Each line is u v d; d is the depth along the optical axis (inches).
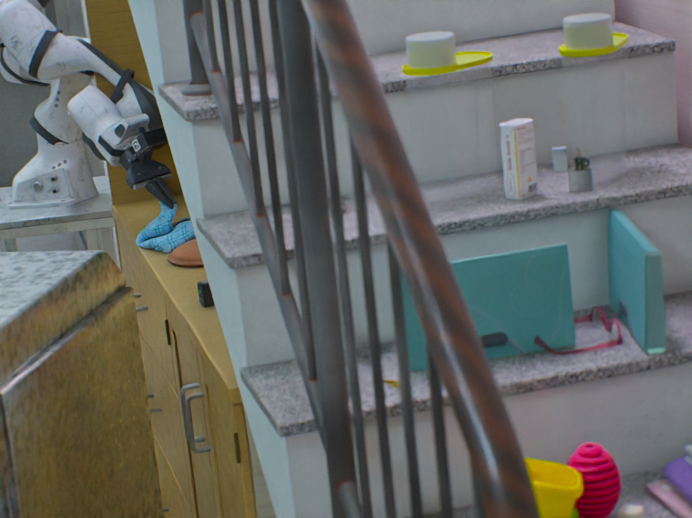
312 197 97.94
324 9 87.58
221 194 123.91
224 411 126.50
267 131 107.51
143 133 155.66
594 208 118.83
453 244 117.74
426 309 77.02
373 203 122.88
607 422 111.84
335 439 101.48
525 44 132.25
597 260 120.34
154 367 162.08
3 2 166.15
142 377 140.85
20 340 123.12
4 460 119.47
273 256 111.92
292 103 96.84
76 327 131.13
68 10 253.18
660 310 110.92
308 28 95.97
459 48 133.33
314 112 96.95
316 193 97.89
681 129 133.62
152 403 168.04
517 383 109.23
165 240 154.82
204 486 144.22
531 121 119.70
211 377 129.86
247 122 112.39
